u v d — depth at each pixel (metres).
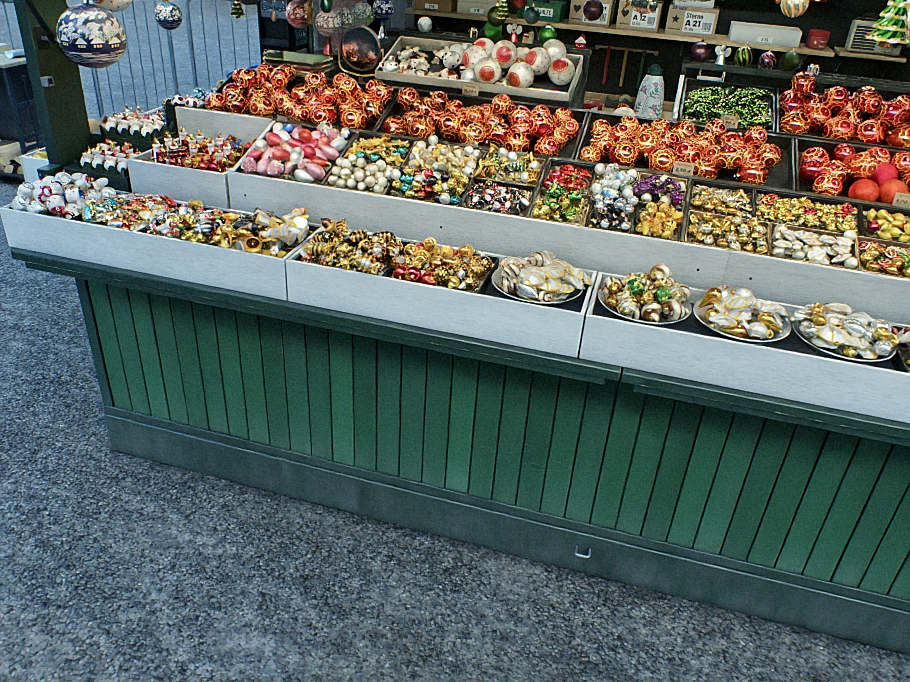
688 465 2.005
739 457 1.946
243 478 2.527
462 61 2.327
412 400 2.169
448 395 2.122
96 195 2.009
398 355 2.103
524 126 2.049
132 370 2.448
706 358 1.564
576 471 2.121
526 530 2.268
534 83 2.262
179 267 1.855
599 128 2.054
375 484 2.358
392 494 2.358
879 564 1.981
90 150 2.116
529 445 2.125
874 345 1.519
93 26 1.880
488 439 2.157
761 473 1.949
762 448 1.912
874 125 1.972
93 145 2.211
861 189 1.817
